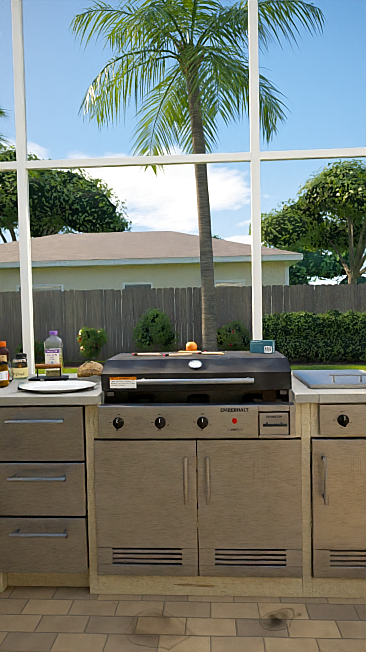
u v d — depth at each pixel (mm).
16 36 2652
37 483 1967
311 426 1913
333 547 1906
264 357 2055
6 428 1965
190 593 1970
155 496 1940
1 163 2691
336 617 1814
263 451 1906
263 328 9942
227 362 2017
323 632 1732
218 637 1717
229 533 1928
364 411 1874
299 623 1784
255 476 1912
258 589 1953
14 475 1956
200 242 9490
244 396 2343
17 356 2538
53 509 1967
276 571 1923
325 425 1885
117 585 1987
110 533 1957
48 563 1978
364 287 10627
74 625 1799
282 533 1915
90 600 1952
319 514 1903
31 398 1935
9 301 11116
